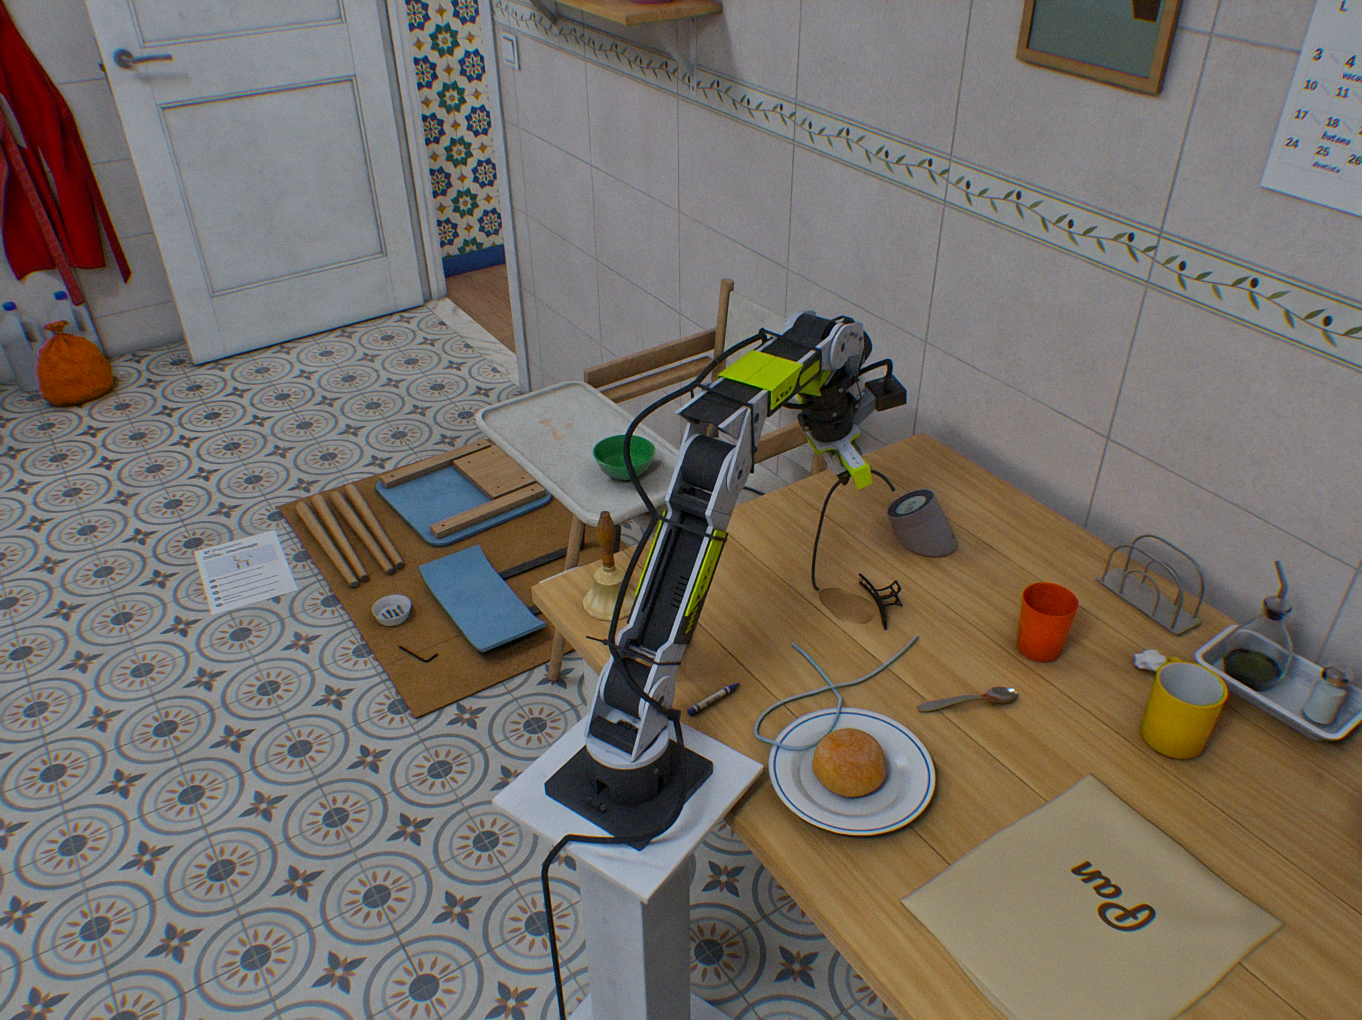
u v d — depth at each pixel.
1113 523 1.732
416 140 3.913
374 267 3.998
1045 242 1.659
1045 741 1.376
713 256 2.427
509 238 3.297
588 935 1.424
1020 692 1.447
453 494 3.112
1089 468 1.735
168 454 3.322
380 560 2.853
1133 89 1.456
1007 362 1.805
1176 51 1.390
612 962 1.421
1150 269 1.526
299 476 3.226
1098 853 1.237
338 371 3.761
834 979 1.925
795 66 1.995
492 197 4.371
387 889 2.072
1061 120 1.565
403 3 3.668
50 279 3.612
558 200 2.965
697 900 2.055
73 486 3.178
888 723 1.377
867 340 1.407
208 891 2.066
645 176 2.552
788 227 2.170
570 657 2.597
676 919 1.409
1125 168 1.505
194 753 2.346
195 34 3.311
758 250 2.279
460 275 4.438
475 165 4.263
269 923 2.011
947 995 1.097
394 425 3.468
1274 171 1.333
